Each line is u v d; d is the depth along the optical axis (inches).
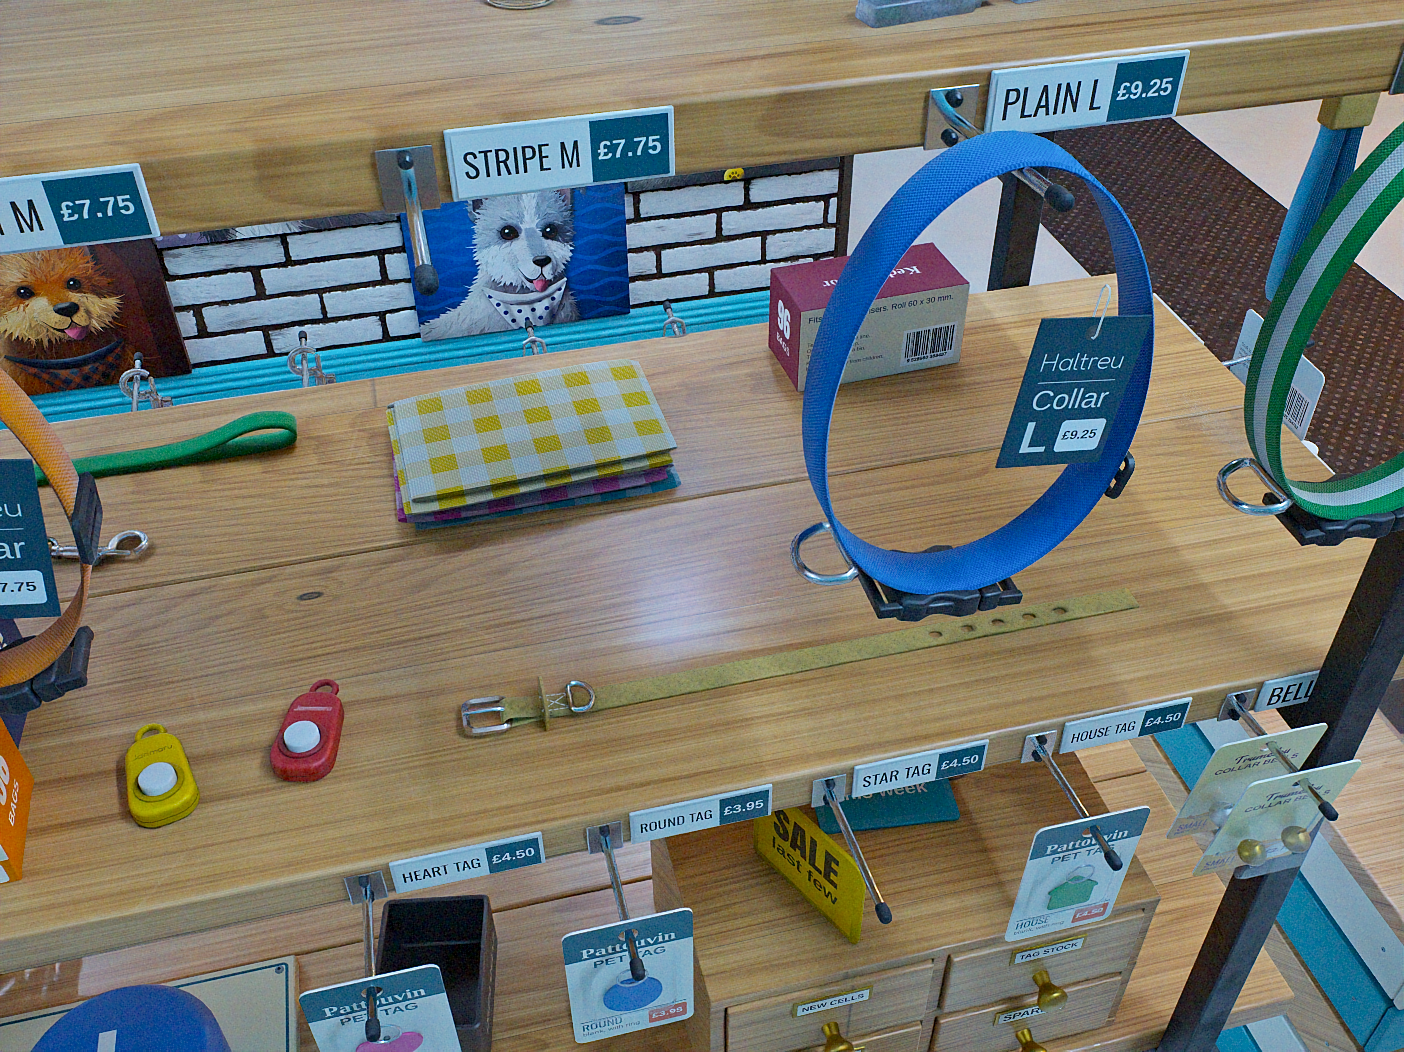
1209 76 18.44
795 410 35.85
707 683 28.09
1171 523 32.12
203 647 29.15
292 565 31.21
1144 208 153.25
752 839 35.80
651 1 19.44
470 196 16.77
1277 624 29.44
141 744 26.37
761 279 129.70
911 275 36.21
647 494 33.13
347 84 17.13
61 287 111.96
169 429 35.40
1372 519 21.79
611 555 31.38
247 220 16.36
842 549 19.90
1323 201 35.21
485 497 31.79
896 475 33.64
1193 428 35.09
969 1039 36.47
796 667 28.43
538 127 16.41
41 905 24.14
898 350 36.59
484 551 31.52
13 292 111.21
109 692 28.14
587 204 119.02
